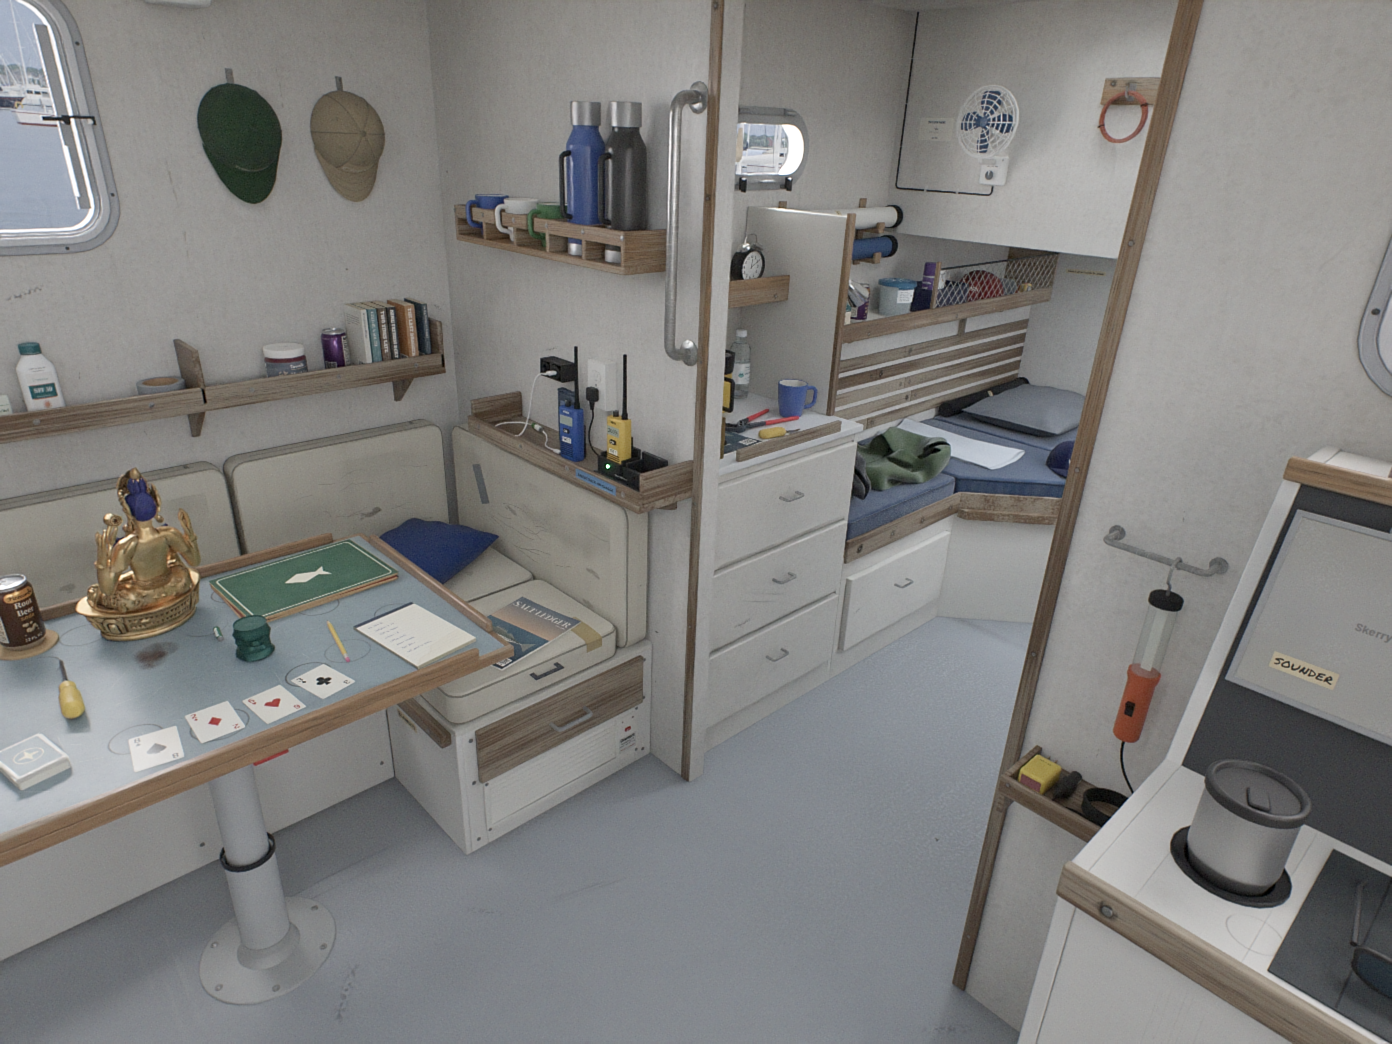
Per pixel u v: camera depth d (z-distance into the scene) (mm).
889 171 2921
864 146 2793
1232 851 853
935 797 2320
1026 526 3028
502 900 1966
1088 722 1436
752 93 2404
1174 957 815
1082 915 893
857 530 2635
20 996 1724
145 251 2055
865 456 3116
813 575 2508
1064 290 3789
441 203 2502
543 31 1986
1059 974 934
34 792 1222
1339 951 808
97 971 1777
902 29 2737
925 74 2753
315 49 2160
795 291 2476
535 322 2313
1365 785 928
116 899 1915
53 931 1845
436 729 1965
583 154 1860
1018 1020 1714
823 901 1993
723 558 2196
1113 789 1435
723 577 2221
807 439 2285
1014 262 3272
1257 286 1109
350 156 2210
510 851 2098
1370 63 979
